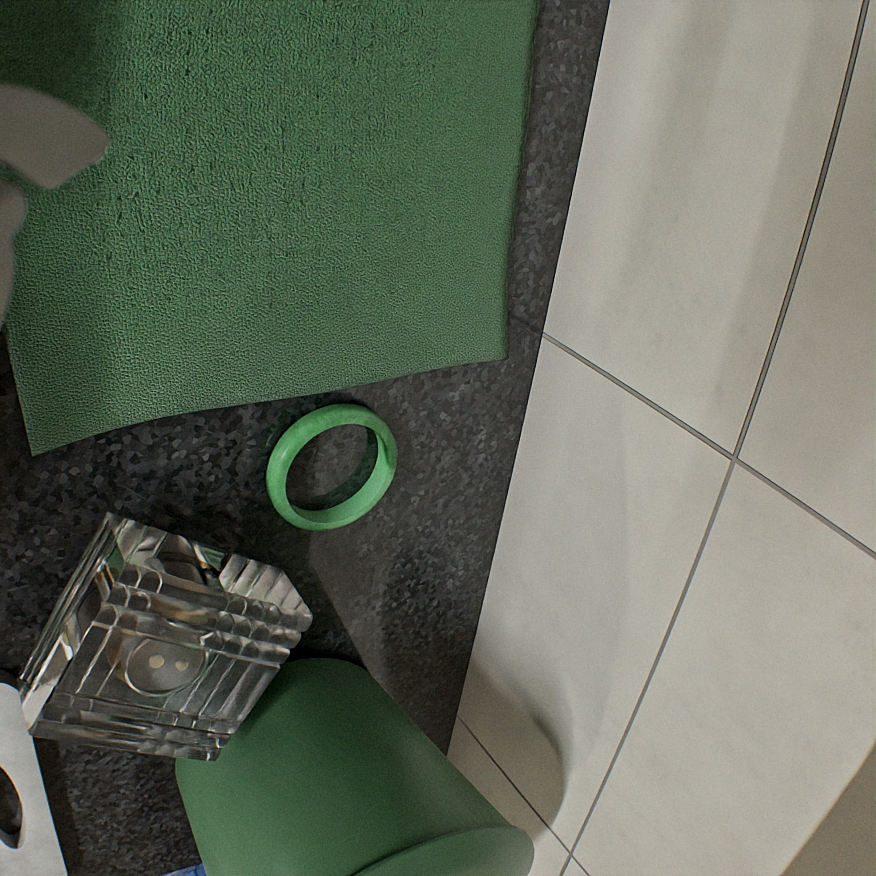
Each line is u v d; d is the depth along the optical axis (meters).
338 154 0.322
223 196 0.304
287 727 0.407
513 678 0.512
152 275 0.304
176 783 0.458
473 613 0.531
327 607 0.454
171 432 0.347
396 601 0.483
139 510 0.357
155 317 0.313
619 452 0.403
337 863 0.336
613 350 0.396
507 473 0.481
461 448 0.450
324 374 0.371
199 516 0.377
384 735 0.413
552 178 0.392
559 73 0.362
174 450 0.352
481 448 0.458
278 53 0.286
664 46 0.334
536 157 0.380
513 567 0.495
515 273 0.409
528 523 0.476
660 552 0.388
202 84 0.277
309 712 0.417
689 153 0.335
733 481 0.344
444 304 0.388
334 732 0.405
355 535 0.438
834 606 0.306
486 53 0.332
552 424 0.444
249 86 0.287
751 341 0.325
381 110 0.322
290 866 0.341
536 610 0.481
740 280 0.325
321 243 0.338
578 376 0.421
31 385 0.295
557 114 0.374
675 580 0.382
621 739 0.430
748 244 0.318
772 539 0.330
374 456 0.418
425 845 0.341
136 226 0.291
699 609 0.370
